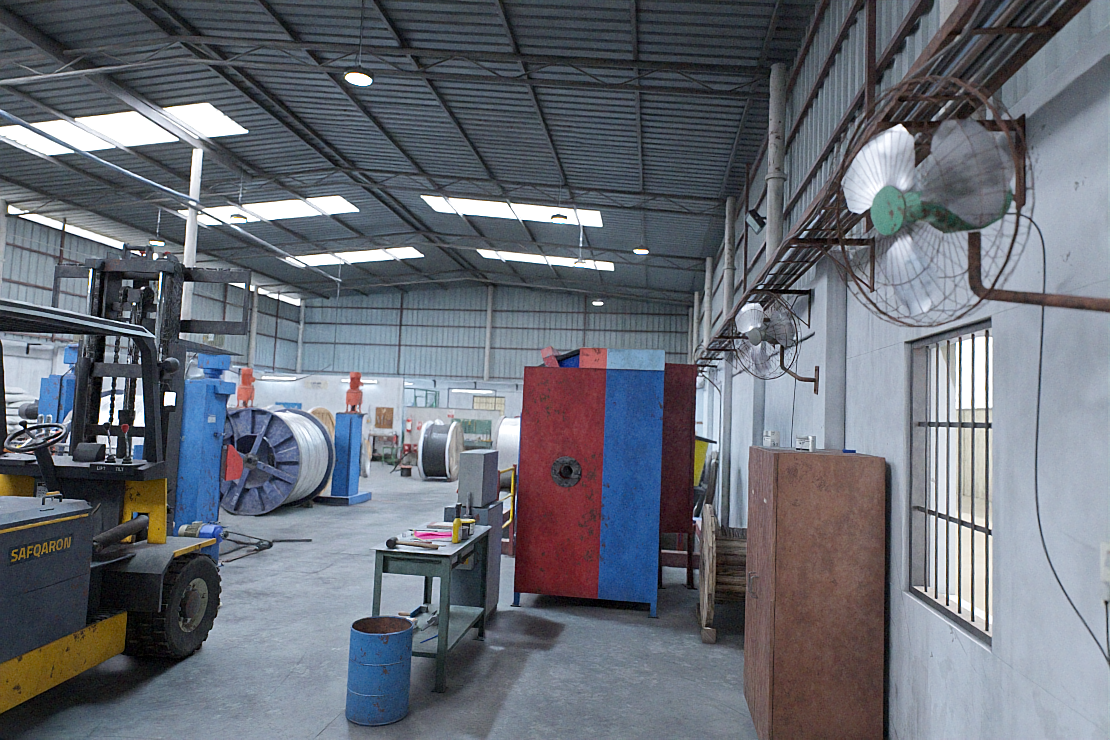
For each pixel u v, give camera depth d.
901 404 3.243
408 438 20.274
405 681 3.769
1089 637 1.816
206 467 7.594
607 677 4.480
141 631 4.249
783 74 7.478
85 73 8.780
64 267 5.234
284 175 13.265
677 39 7.431
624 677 4.493
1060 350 1.987
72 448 4.835
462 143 11.382
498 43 8.059
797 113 7.221
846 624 3.288
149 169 13.116
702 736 3.701
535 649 4.953
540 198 13.860
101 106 10.601
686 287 20.982
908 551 3.171
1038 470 2.080
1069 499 1.922
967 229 1.802
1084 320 1.881
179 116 11.012
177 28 8.686
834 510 3.333
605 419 6.048
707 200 12.087
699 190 12.132
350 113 10.688
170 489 4.931
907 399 3.220
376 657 3.673
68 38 8.774
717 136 9.829
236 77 9.915
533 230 16.514
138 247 5.023
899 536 3.213
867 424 3.745
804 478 3.363
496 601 5.832
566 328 24.883
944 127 1.619
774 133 7.441
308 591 6.228
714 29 7.152
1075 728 1.862
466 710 3.898
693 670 4.671
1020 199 1.477
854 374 4.018
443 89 9.435
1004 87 2.911
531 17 7.401
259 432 10.279
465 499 5.472
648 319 24.502
